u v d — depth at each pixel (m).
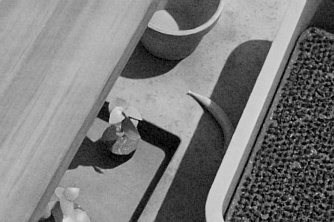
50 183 0.366
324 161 0.832
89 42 0.393
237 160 0.762
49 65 0.386
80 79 0.384
